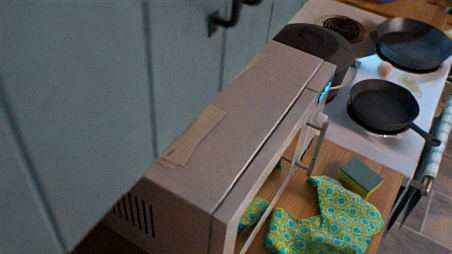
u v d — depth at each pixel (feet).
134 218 2.632
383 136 3.924
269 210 3.095
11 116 0.919
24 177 1.027
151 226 2.565
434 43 4.982
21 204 1.058
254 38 2.040
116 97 1.228
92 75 1.093
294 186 3.405
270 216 3.192
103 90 1.160
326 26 5.191
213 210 2.135
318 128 2.889
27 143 0.988
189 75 1.587
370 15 5.462
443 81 4.579
